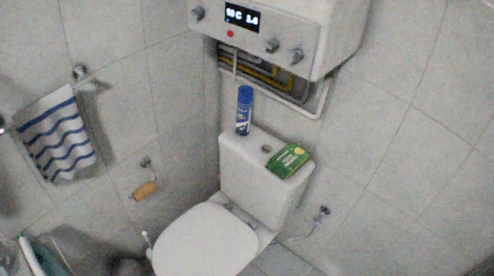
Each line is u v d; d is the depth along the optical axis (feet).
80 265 3.633
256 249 3.847
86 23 2.128
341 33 1.860
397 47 2.161
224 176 4.244
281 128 3.786
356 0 1.785
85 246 3.552
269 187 3.586
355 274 4.258
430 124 2.268
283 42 1.879
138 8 2.467
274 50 1.970
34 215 2.590
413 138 2.482
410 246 3.109
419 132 2.400
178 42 3.125
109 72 2.625
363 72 2.557
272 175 3.405
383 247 3.493
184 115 3.908
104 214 3.592
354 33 2.090
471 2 1.396
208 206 4.316
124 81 2.835
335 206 3.808
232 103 4.217
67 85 2.075
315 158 3.629
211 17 2.203
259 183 3.695
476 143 1.936
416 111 2.327
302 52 1.806
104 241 3.856
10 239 2.372
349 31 1.973
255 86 3.592
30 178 2.379
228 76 3.966
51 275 1.894
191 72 3.566
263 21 1.891
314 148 3.554
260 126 4.057
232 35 2.148
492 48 1.440
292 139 3.749
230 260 3.686
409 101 2.337
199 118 4.207
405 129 2.509
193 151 4.529
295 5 1.677
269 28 1.892
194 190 5.197
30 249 1.848
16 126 1.778
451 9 1.580
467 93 1.828
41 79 2.045
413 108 2.338
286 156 3.411
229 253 3.761
